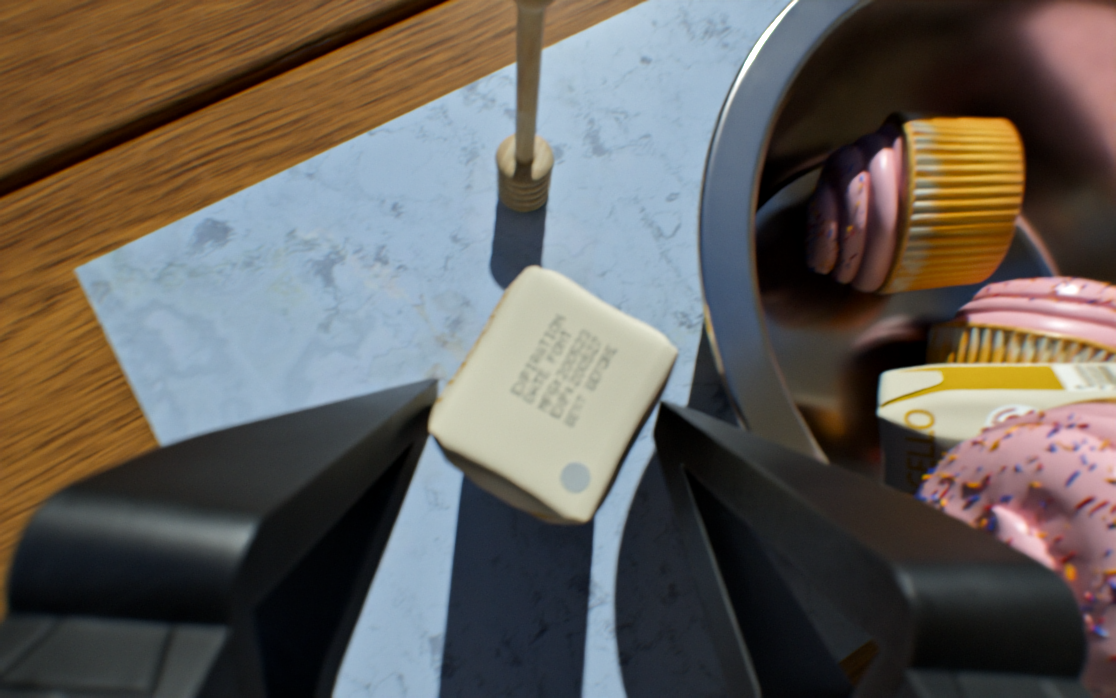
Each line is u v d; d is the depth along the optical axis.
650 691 0.200
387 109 0.228
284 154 0.221
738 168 0.145
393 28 0.234
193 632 0.052
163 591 0.051
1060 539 0.097
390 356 0.212
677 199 0.232
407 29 0.234
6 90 0.216
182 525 0.053
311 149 0.223
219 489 0.059
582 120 0.234
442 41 0.234
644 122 0.236
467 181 0.226
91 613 0.051
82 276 0.208
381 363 0.211
